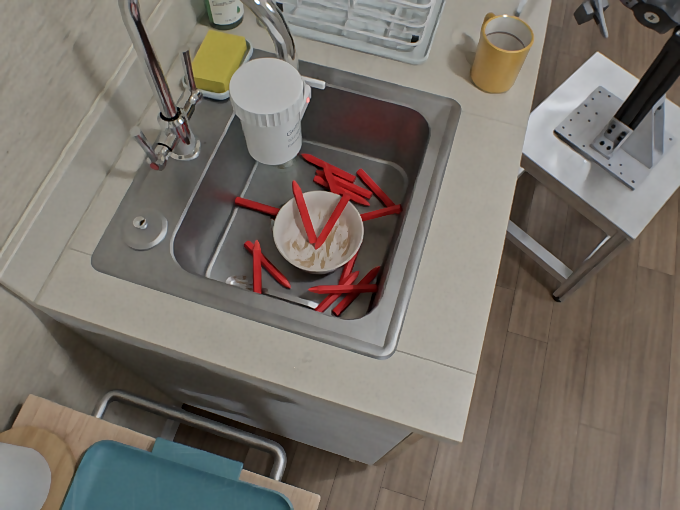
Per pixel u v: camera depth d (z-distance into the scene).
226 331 0.728
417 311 0.746
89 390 0.996
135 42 0.636
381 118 0.934
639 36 2.216
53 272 0.754
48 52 0.652
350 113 0.947
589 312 1.705
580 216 1.849
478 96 0.906
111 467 0.686
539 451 1.527
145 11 0.826
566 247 1.799
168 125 0.768
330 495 1.468
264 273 0.926
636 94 1.256
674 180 1.355
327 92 0.920
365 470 1.497
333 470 1.495
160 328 0.727
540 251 1.634
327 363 0.713
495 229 0.802
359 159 1.026
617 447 1.536
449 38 0.959
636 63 2.152
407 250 0.781
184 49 0.753
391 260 0.780
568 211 1.856
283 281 0.907
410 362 0.716
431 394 0.699
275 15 0.543
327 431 1.015
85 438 0.704
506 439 1.540
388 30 0.958
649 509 1.468
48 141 0.700
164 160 0.769
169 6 0.856
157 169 0.773
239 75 0.559
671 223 1.847
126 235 0.773
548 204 1.866
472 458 1.516
